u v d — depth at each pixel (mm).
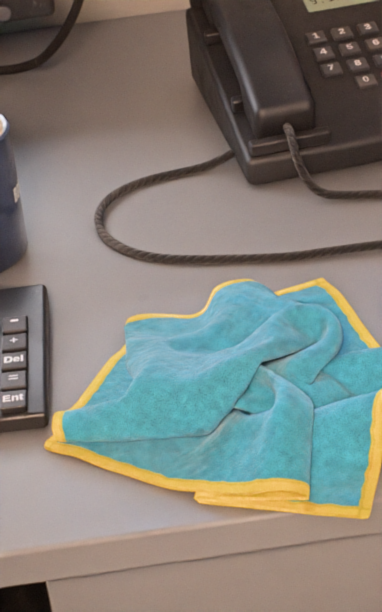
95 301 1109
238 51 1236
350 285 1096
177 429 954
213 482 922
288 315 990
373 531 921
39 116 1356
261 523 910
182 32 1472
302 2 1339
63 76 1417
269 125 1203
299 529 915
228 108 1249
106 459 958
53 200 1233
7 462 969
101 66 1427
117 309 1098
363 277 1102
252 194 1212
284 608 970
